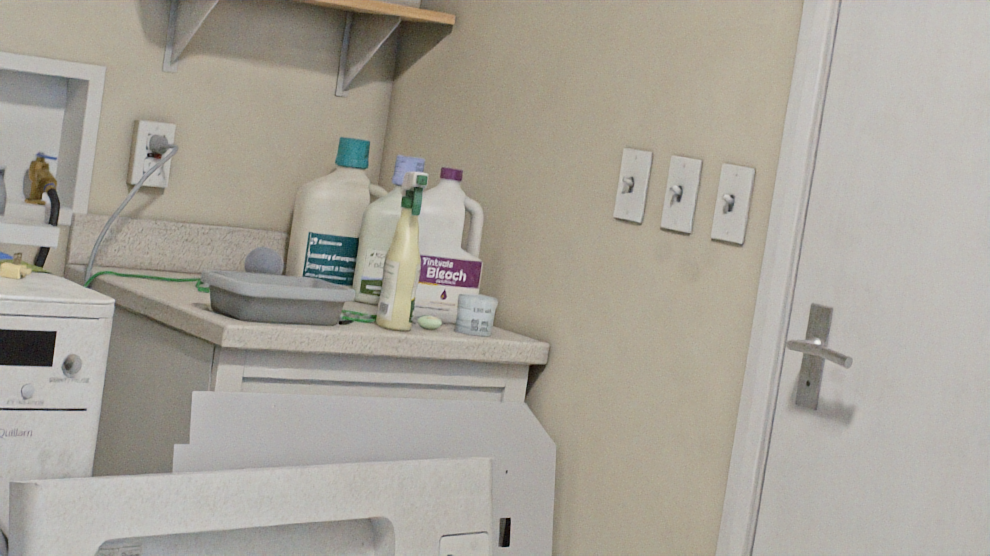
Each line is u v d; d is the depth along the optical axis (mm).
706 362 2910
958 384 2515
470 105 3473
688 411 2935
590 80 3193
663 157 3027
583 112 3202
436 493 2867
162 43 3406
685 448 2934
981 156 2512
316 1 3386
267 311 2937
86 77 3328
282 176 3585
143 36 3383
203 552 2590
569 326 3190
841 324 2692
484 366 3180
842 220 2706
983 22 2526
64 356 2445
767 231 2805
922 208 2587
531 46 3335
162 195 3450
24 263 2720
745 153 2875
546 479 3145
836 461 2680
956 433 2511
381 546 2818
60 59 3301
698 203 2952
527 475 3122
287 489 2648
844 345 2685
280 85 3554
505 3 3408
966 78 2542
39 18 3269
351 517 2736
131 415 3120
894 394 2603
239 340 2879
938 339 2548
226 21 3472
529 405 3262
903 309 2601
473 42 3481
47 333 2423
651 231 3037
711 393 2896
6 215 3282
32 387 2419
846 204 2702
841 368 2686
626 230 3088
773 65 2840
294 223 3508
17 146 3373
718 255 2906
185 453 2759
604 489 3084
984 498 2466
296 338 2935
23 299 2396
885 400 2615
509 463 3101
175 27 3410
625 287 3079
